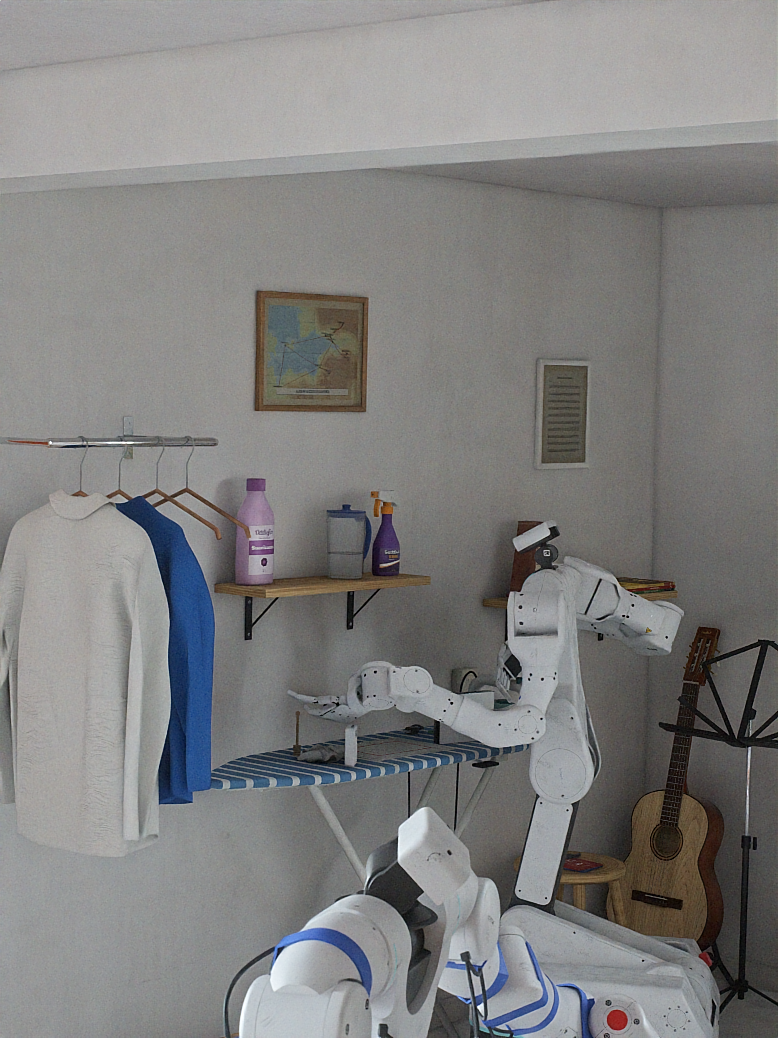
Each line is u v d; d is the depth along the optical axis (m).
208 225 5.164
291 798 5.504
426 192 5.765
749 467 6.438
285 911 5.512
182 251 5.105
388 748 5.378
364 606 5.674
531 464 6.187
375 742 5.467
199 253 5.147
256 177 5.277
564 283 6.255
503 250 6.031
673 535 6.627
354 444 5.607
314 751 5.166
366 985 2.038
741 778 6.492
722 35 2.971
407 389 5.754
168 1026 5.221
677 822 6.386
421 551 5.838
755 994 6.392
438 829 2.210
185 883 5.236
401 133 3.366
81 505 4.503
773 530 6.390
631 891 6.446
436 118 3.318
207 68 3.650
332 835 5.632
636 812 6.491
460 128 3.287
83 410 4.902
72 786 4.544
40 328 4.793
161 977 5.194
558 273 6.231
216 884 5.317
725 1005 5.861
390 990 2.135
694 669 6.471
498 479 6.075
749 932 6.491
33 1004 4.894
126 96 3.788
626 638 5.630
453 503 5.929
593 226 6.347
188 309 5.131
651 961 5.229
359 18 3.351
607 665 6.535
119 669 4.433
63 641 4.559
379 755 5.274
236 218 5.234
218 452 5.234
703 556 6.557
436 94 3.316
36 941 4.890
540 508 6.232
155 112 3.740
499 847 6.180
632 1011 2.888
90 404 4.917
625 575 6.579
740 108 2.956
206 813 5.276
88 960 5.013
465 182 5.887
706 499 6.543
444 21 3.301
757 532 6.427
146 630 4.402
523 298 6.113
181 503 5.151
